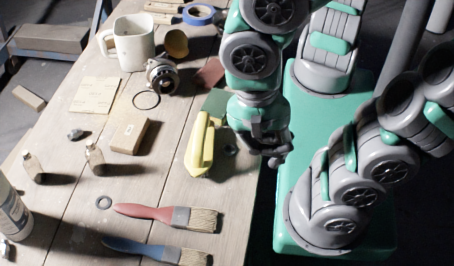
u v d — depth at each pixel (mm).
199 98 1010
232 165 872
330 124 909
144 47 1007
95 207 778
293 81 1003
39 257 687
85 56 1114
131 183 825
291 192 775
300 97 966
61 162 850
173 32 1101
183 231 756
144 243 733
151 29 1073
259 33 412
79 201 785
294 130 891
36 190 793
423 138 484
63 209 768
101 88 1014
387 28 2815
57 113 953
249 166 872
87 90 1007
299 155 843
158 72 954
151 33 990
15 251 686
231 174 856
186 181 837
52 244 710
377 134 527
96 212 771
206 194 818
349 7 845
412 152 499
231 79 472
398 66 683
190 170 815
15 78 2236
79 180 822
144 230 752
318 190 650
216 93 979
